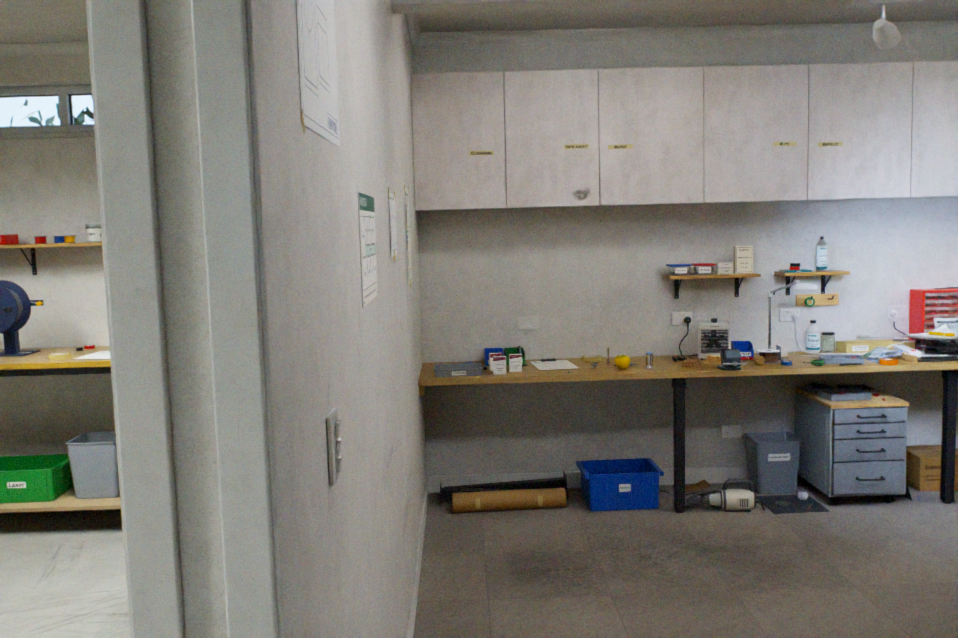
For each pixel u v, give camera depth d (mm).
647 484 4665
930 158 4681
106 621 3496
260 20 975
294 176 1220
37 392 4993
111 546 4342
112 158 938
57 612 3591
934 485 4846
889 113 4653
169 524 979
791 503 4691
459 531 4424
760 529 4331
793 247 4993
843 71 4627
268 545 984
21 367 4362
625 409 5069
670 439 5091
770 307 4917
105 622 3487
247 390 966
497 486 4986
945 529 4256
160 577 985
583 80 4605
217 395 966
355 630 1727
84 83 4898
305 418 1250
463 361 5022
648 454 5098
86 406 5006
